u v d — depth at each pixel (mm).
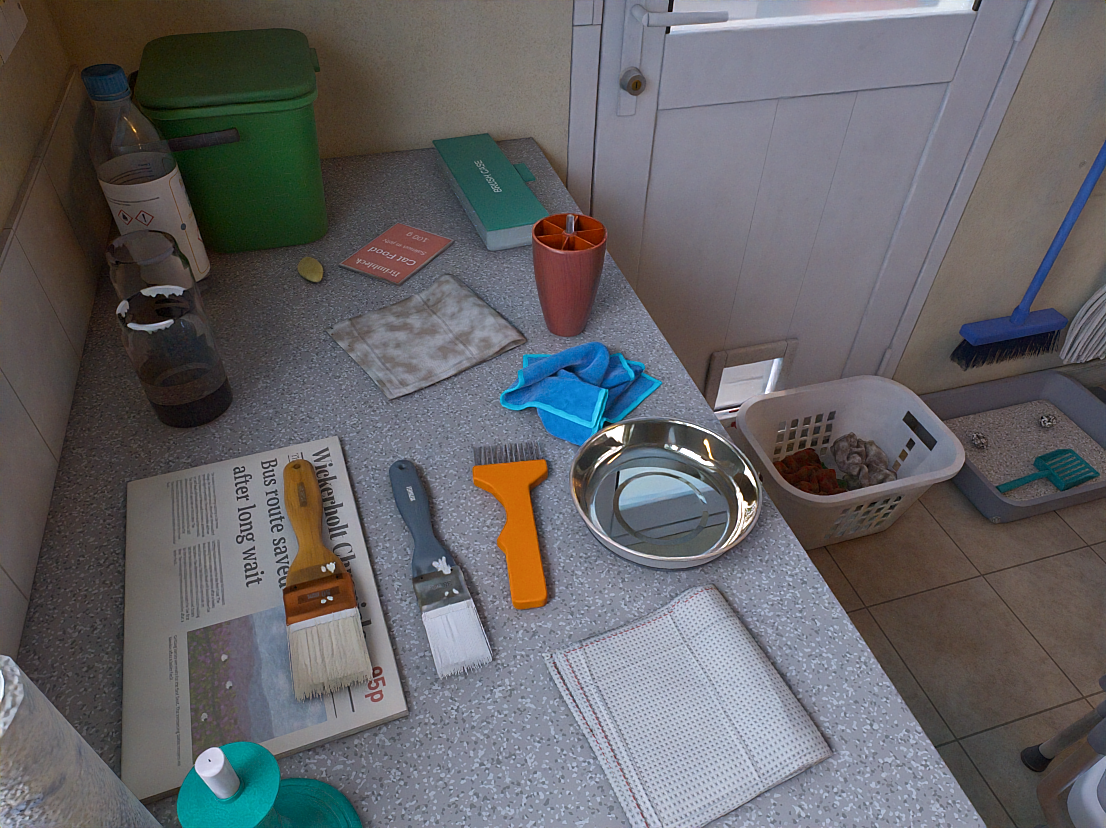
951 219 1650
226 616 586
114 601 602
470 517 672
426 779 510
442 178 1132
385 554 641
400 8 1065
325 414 762
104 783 373
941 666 1585
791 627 601
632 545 652
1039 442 2027
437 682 560
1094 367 2185
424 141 1199
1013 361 2077
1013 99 1484
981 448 1991
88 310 861
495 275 950
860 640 595
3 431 609
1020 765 1441
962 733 1483
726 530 667
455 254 982
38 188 782
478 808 498
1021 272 1837
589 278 799
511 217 982
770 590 626
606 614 605
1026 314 1810
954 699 1533
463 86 1161
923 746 536
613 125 1277
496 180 1055
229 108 838
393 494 689
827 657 583
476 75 1155
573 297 810
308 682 535
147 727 522
